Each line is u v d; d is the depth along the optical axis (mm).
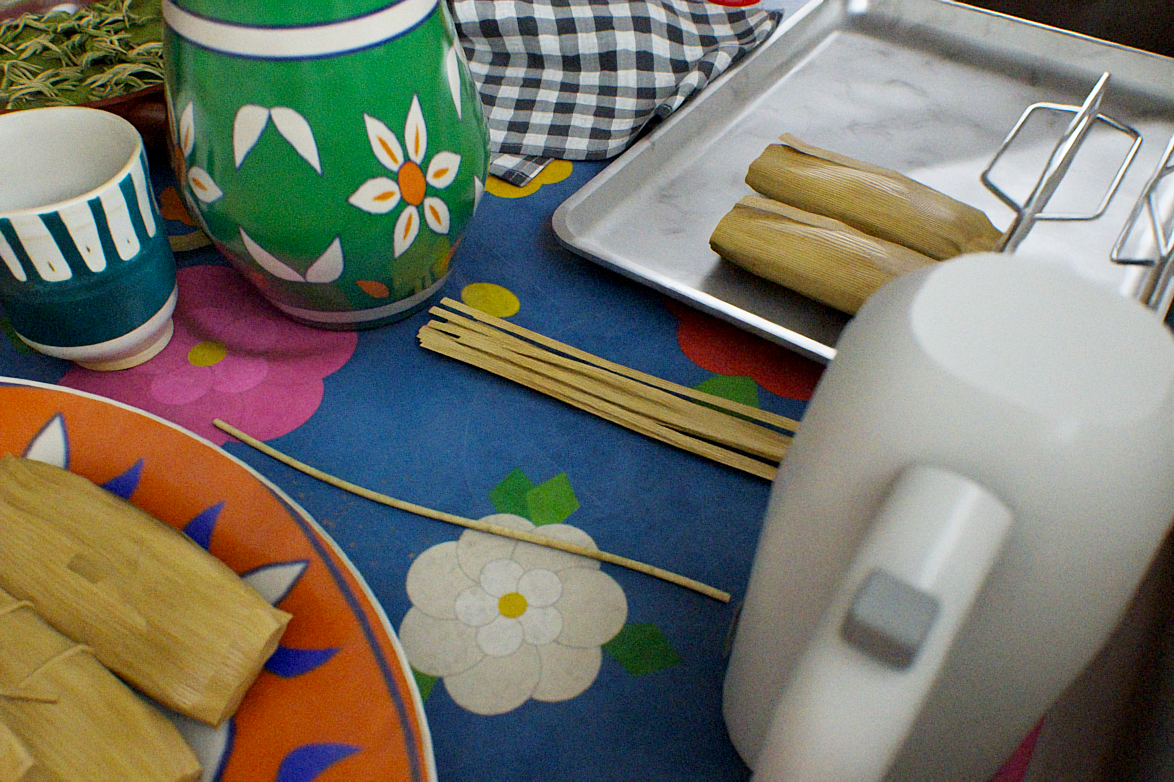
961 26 675
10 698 295
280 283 421
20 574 331
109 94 538
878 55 665
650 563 372
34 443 382
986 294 212
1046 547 190
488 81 627
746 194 545
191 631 308
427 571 368
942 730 237
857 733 175
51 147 416
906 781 261
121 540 328
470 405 429
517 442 414
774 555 246
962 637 211
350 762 294
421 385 437
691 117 571
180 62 368
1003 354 198
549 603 359
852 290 453
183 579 318
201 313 469
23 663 303
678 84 624
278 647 325
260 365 444
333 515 385
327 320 448
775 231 476
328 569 336
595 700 332
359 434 416
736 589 364
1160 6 1007
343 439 414
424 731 293
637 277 462
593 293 485
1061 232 525
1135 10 1010
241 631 312
